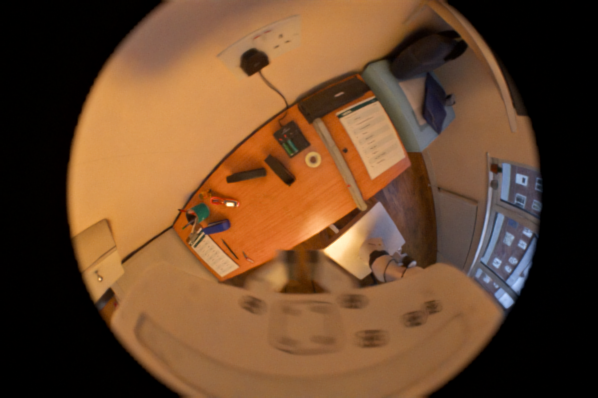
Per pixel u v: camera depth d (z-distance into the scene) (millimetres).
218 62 113
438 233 1455
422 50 137
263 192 519
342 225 1378
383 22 106
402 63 249
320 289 1639
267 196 523
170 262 435
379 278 461
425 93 342
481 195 498
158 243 421
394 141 470
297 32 120
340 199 531
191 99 141
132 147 88
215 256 600
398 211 1359
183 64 71
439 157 946
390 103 418
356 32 154
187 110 155
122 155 72
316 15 90
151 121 98
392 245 679
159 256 387
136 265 221
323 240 753
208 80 133
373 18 96
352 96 364
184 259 536
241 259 603
